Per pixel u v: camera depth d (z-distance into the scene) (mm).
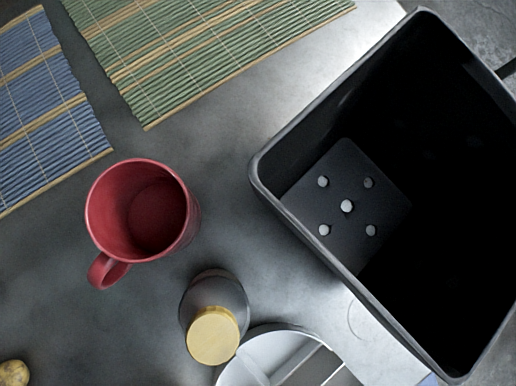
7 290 288
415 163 306
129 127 327
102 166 318
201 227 319
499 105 205
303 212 328
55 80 324
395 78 260
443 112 247
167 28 347
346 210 339
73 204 309
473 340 175
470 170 264
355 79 210
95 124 321
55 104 320
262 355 301
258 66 354
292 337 307
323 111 208
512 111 199
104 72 334
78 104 325
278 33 360
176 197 318
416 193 332
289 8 368
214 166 331
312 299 320
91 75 332
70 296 295
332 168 340
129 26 342
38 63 326
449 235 270
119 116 328
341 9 376
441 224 291
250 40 357
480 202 271
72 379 282
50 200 307
